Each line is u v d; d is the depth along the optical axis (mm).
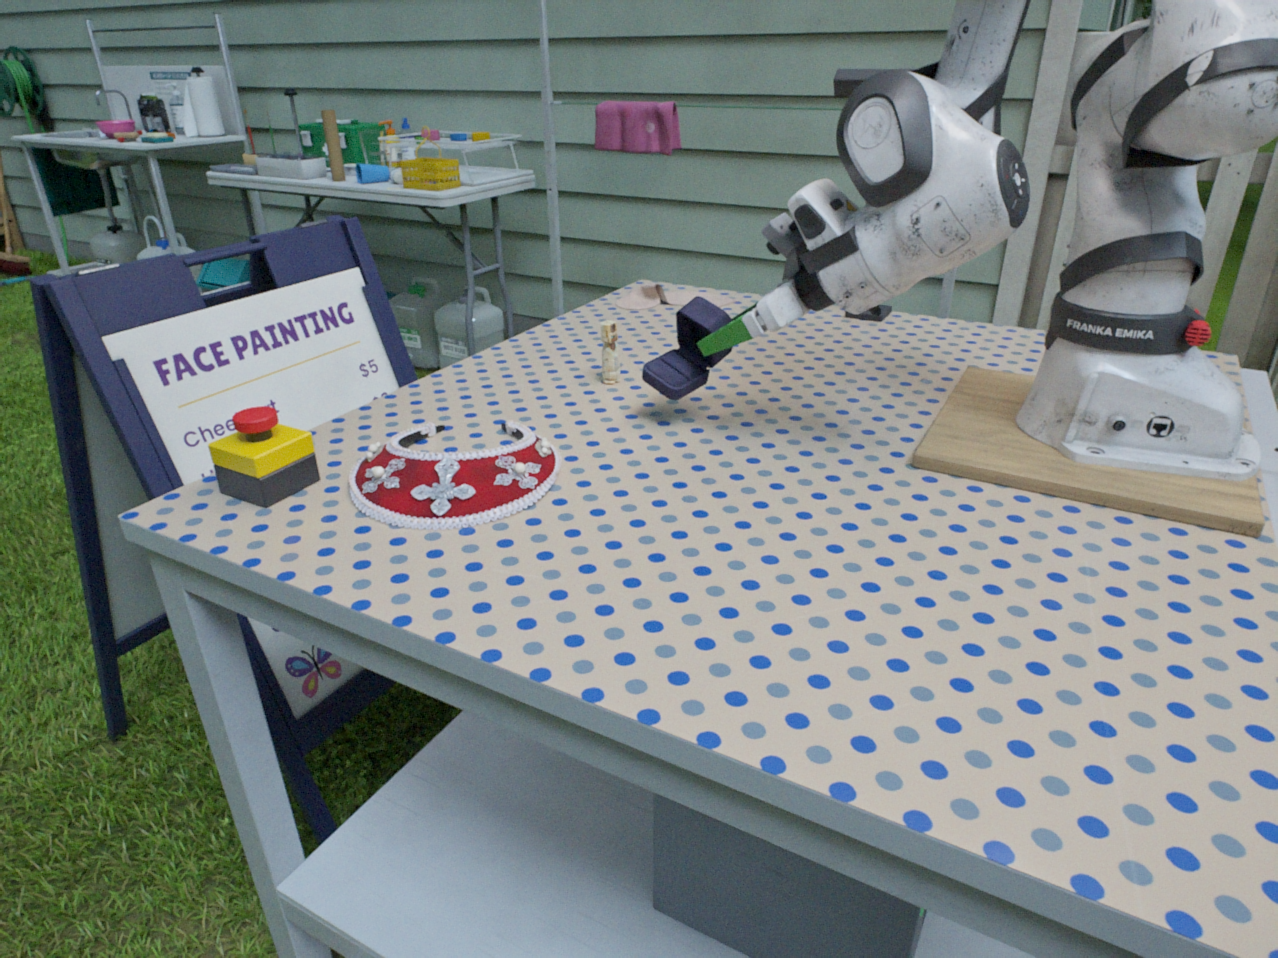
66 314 1006
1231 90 640
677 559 712
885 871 502
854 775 500
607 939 938
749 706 553
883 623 630
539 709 605
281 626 741
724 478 845
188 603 815
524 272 3315
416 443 929
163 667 1724
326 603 671
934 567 697
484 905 977
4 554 2122
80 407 1145
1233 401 797
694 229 2878
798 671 583
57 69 4322
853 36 2396
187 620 829
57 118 4504
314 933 999
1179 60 667
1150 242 760
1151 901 424
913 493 812
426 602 661
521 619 640
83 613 1894
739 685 571
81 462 1182
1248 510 742
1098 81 776
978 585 673
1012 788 490
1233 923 413
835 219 772
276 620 742
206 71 3598
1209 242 2158
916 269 744
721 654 600
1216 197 2114
